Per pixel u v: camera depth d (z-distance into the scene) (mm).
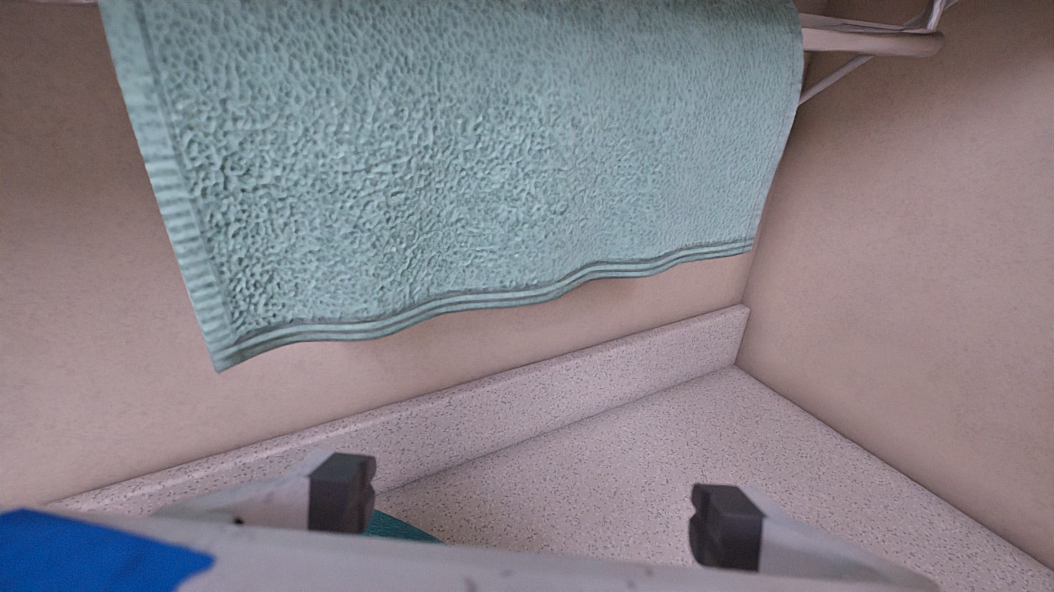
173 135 124
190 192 132
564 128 174
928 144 431
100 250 288
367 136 145
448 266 186
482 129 162
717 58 201
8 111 244
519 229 186
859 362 525
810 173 534
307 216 150
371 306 171
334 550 56
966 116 403
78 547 53
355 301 168
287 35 129
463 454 493
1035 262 382
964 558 413
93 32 246
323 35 133
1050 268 375
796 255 569
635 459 511
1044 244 375
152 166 124
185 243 136
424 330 426
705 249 253
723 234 254
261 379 373
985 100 390
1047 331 383
